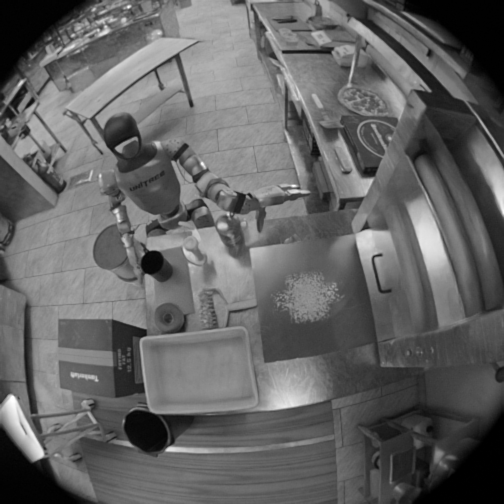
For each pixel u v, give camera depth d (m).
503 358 0.223
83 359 0.742
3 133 1.559
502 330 0.236
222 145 2.280
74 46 2.258
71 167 2.445
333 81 1.284
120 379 0.750
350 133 1.059
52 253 2.063
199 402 0.772
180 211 1.167
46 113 3.136
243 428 1.469
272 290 0.803
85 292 1.894
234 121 2.388
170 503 1.239
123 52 2.603
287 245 0.850
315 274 0.808
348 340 0.728
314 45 1.450
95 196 2.231
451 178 0.374
